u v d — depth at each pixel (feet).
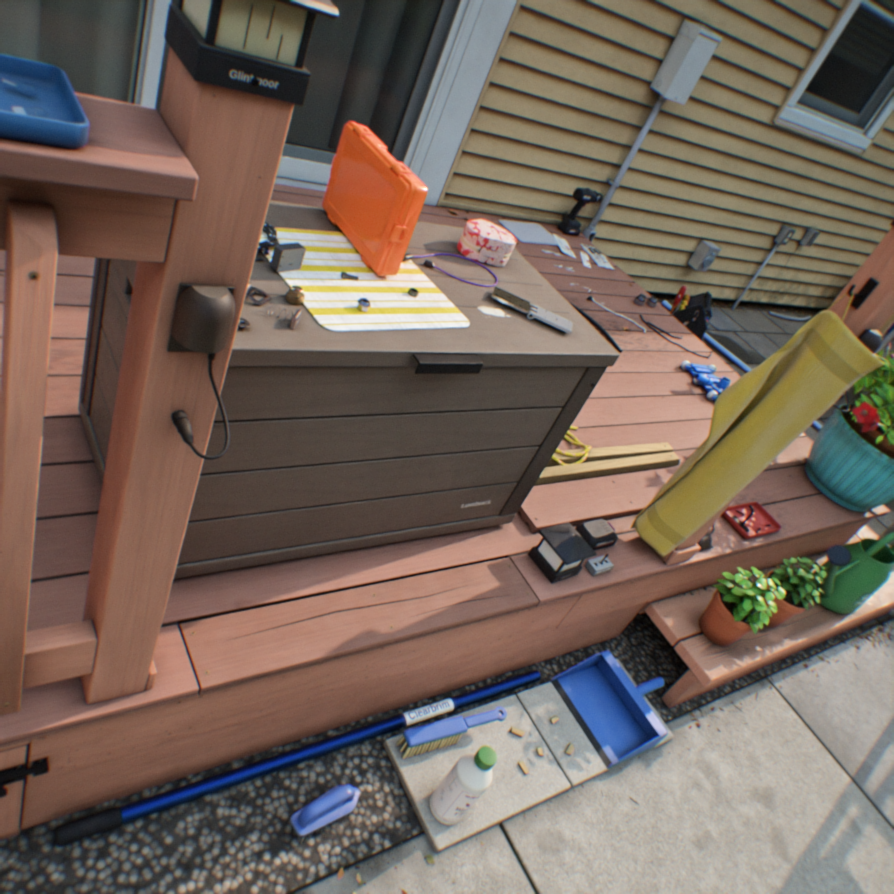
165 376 2.683
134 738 4.357
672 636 7.193
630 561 6.578
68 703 3.863
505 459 5.542
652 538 6.482
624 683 6.901
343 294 4.360
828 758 7.633
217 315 2.461
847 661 8.997
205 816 4.995
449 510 5.660
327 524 5.015
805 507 8.600
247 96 2.144
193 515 4.307
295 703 5.078
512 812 5.780
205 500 4.268
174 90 2.213
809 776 7.344
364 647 4.843
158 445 2.892
